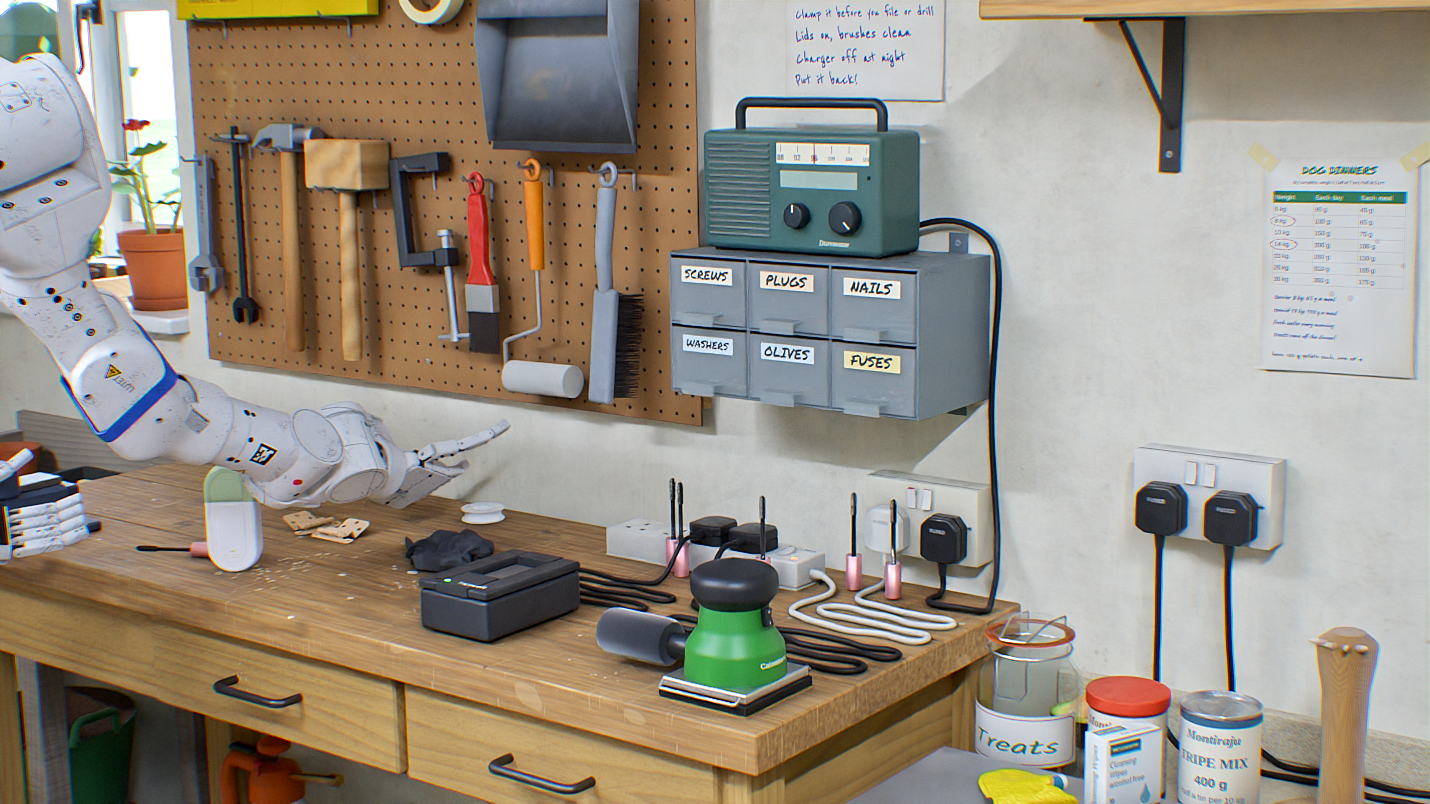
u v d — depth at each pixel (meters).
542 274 2.474
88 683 3.300
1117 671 2.090
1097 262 2.026
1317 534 1.930
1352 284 1.864
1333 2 1.615
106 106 3.332
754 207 2.144
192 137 2.895
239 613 2.165
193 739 3.029
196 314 2.957
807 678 1.855
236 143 2.765
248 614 2.155
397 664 2.016
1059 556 2.110
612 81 2.293
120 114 3.335
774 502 2.337
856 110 2.176
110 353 1.898
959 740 2.126
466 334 2.531
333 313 2.729
